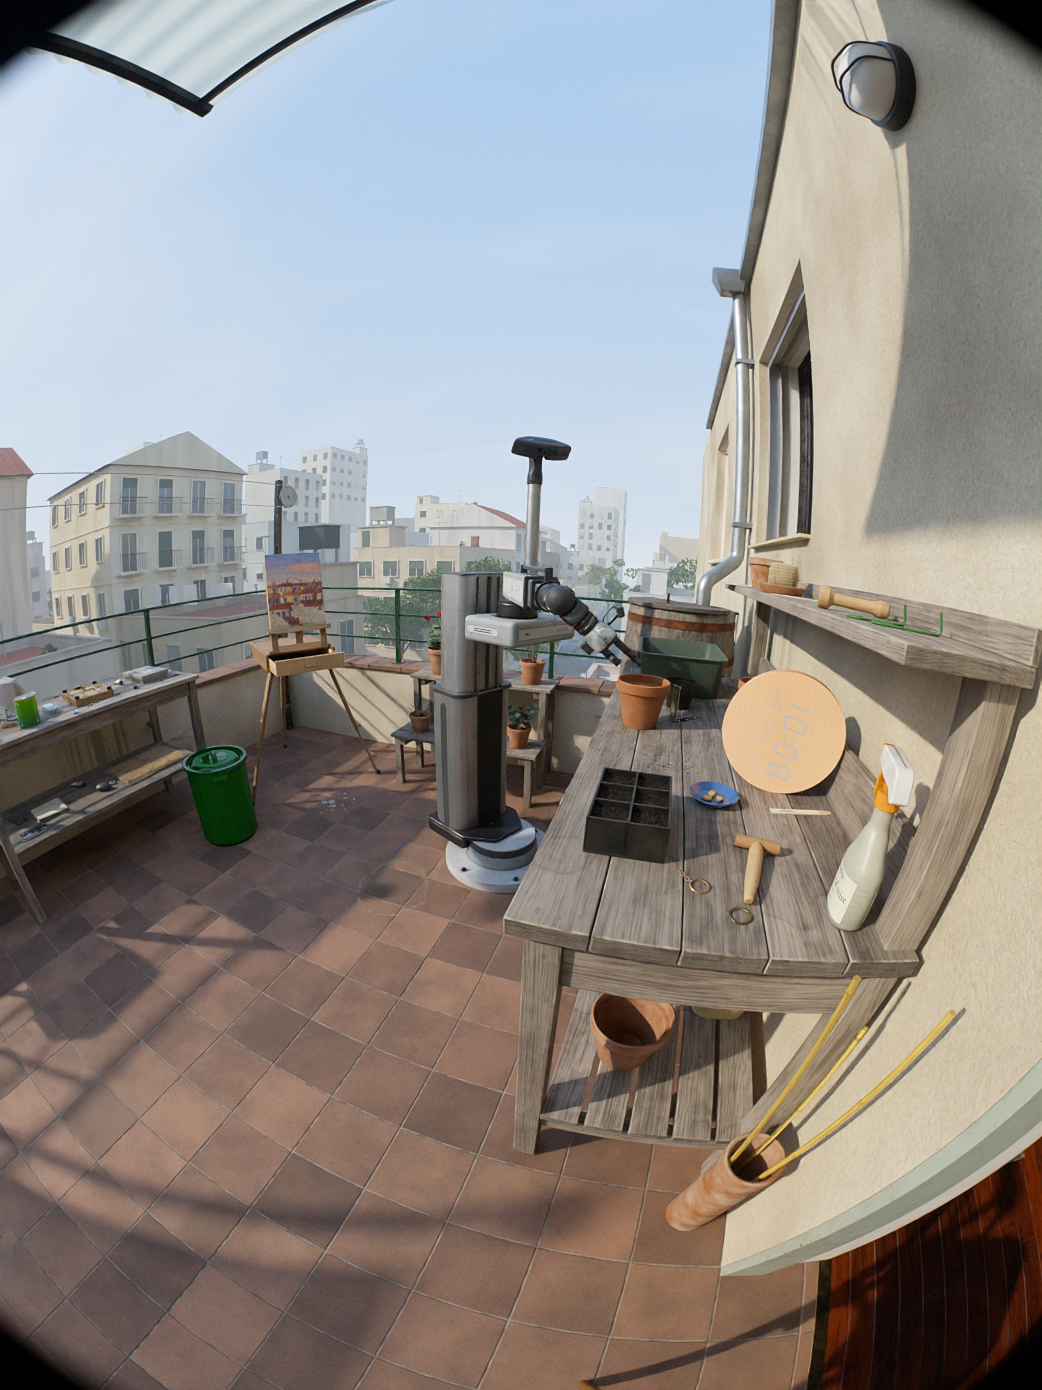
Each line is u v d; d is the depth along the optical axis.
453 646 1.737
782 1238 0.344
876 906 0.496
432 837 2.125
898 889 0.429
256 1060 0.910
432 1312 0.346
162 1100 0.679
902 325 0.474
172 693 1.802
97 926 1.177
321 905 1.596
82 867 1.448
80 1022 0.780
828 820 0.723
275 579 2.133
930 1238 0.287
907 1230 0.344
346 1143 0.739
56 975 0.891
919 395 0.487
